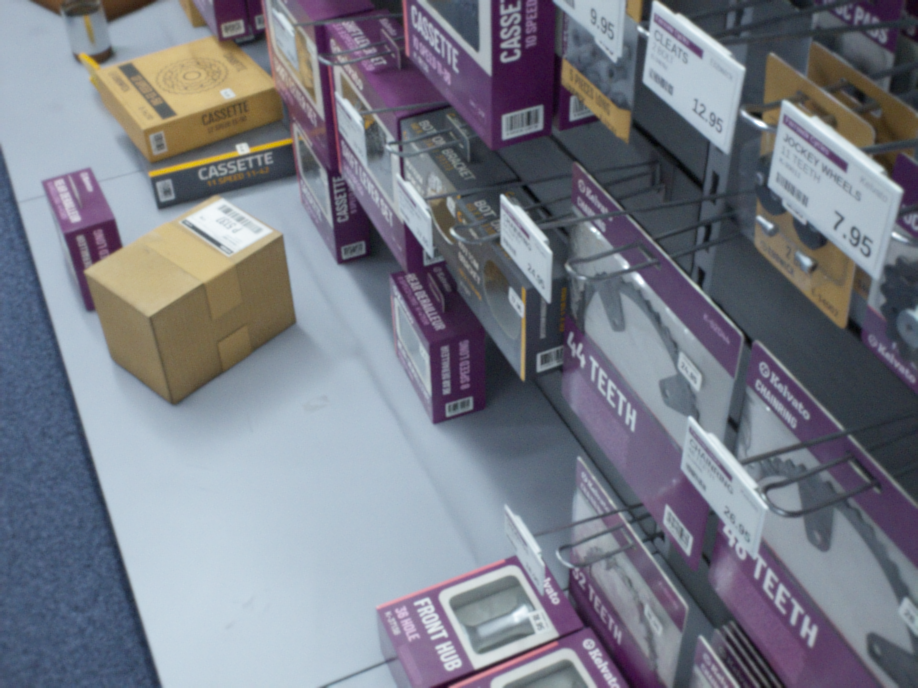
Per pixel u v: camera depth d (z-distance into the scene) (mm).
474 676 1081
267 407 1457
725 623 1182
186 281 1407
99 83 1863
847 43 669
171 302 1379
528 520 1315
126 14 2266
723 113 487
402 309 1417
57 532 1723
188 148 1786
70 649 1573
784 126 452
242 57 1880
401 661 1094
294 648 1197
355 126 1019
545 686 1128
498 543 1292
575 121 907
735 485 576
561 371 1400
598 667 1085
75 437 1867
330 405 1458
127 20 2249
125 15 2265
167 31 2210
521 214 737
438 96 1173
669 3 937
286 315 1549
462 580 1162
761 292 940
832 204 439
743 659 893
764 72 848
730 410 1044
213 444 1413
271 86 1809
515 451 1393
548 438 1408
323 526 1315
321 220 1680
